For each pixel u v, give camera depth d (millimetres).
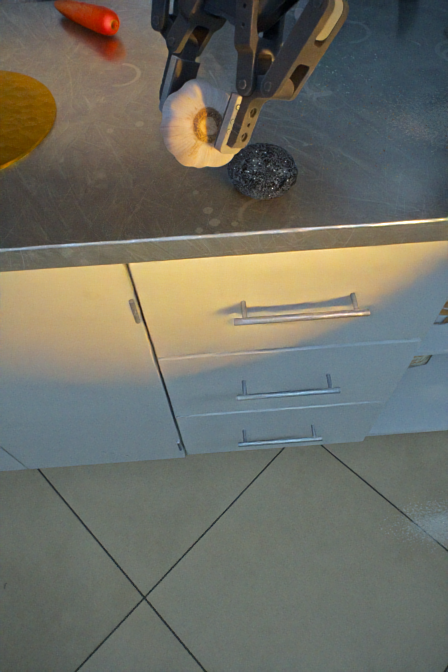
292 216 578
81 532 1245
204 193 604
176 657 1093
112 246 568
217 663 1085
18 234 573
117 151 654
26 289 636
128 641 1112
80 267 608
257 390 938
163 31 322
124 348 776
